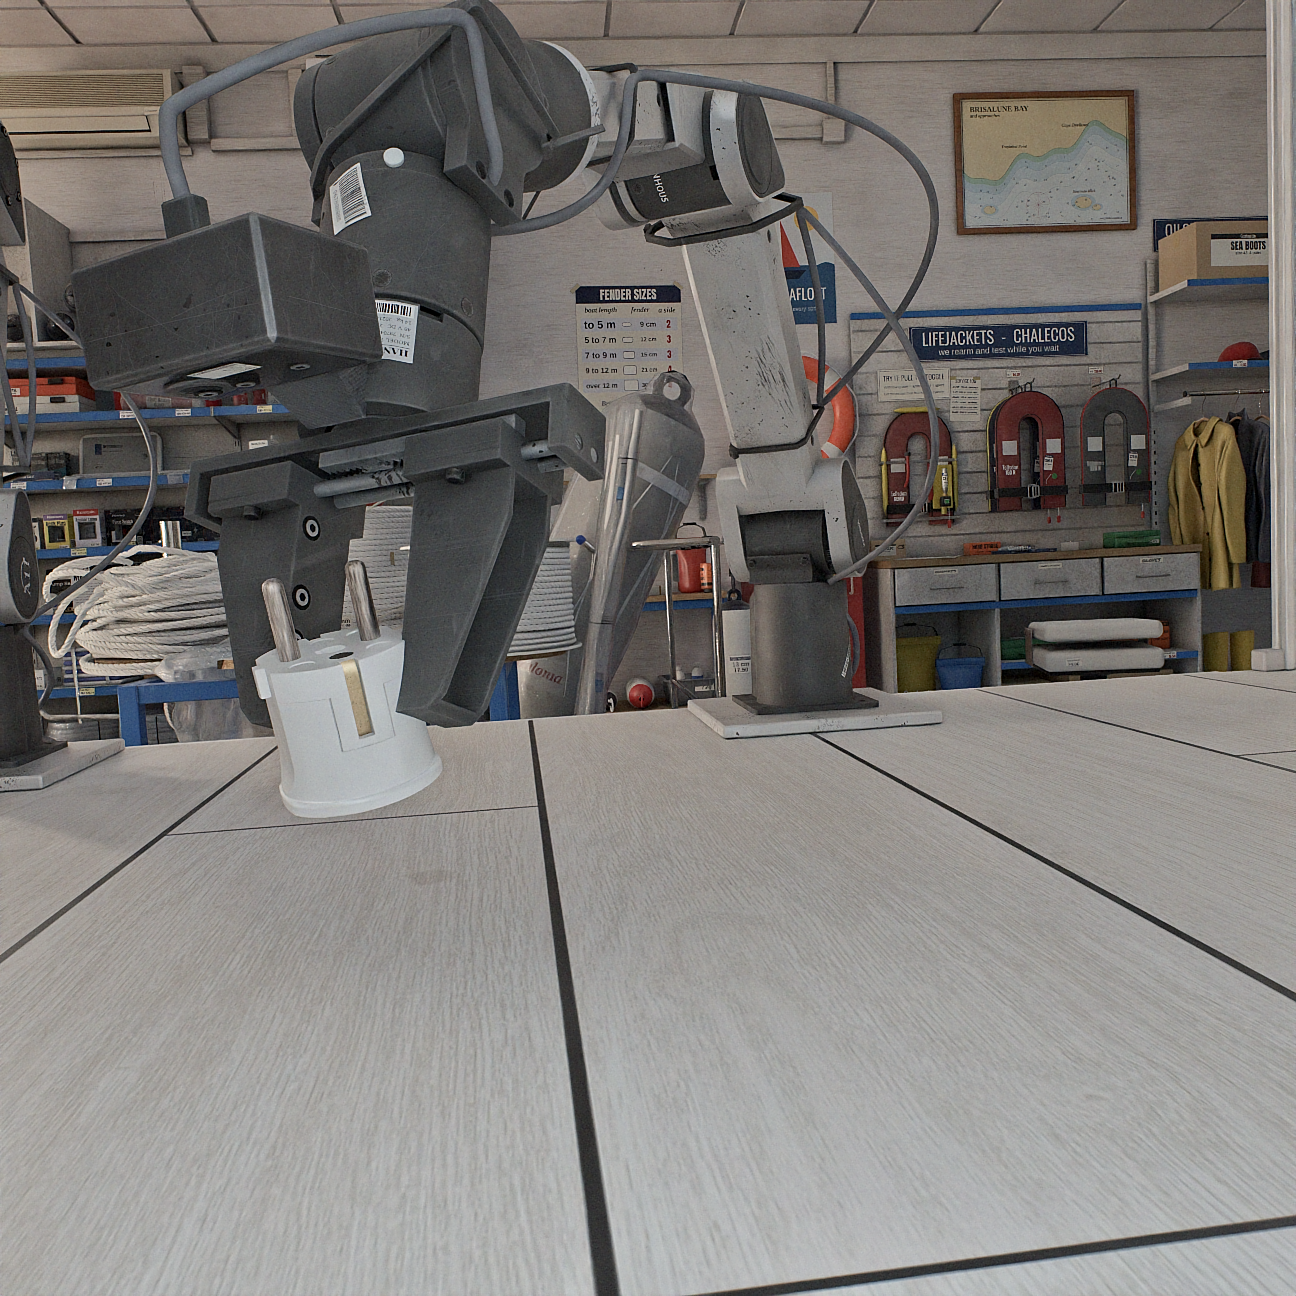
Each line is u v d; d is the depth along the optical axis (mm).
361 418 340
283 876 455
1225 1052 258
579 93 452
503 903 402
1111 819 476
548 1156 228
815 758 653
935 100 5344
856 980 313
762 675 801
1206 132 5473
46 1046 297
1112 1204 201
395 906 405
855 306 5383
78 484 4735
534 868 447
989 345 5419
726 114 572
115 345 295
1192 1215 197
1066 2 4991
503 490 326
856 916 367
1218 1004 284
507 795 593
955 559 4986
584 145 464
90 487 4737
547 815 541
